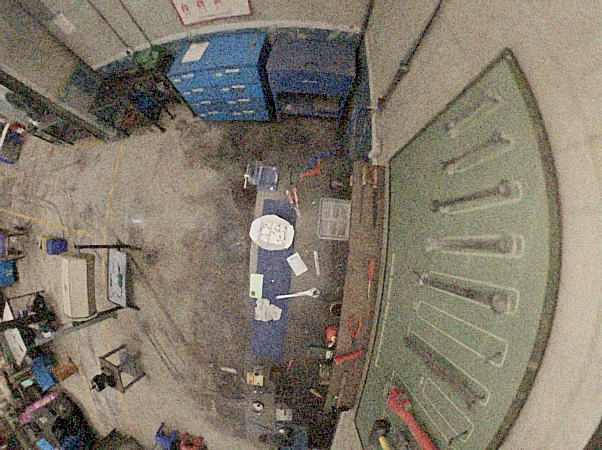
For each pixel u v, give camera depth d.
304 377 1.108
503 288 0.237
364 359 0.846
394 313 0.650
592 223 0.092
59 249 1.876
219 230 2.073
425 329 0.449
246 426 1.059
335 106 1.883
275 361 1.119
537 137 0.169
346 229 1.191
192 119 2.196
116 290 1.812
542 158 0.166
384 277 0.789
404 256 0.648
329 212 1.193
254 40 1.293
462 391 0.228
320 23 1.184
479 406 0.176
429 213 0.519
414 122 0.625
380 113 0.987
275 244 1.160
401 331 0.573
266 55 1.459
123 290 1.814
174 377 1.902
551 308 0.134
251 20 1.163
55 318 1.905
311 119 2.184
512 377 0.159
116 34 0.938
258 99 1.714
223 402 1.879
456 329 0.334
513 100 0.202
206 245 2.058
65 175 2.159
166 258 2.044
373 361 0.727
